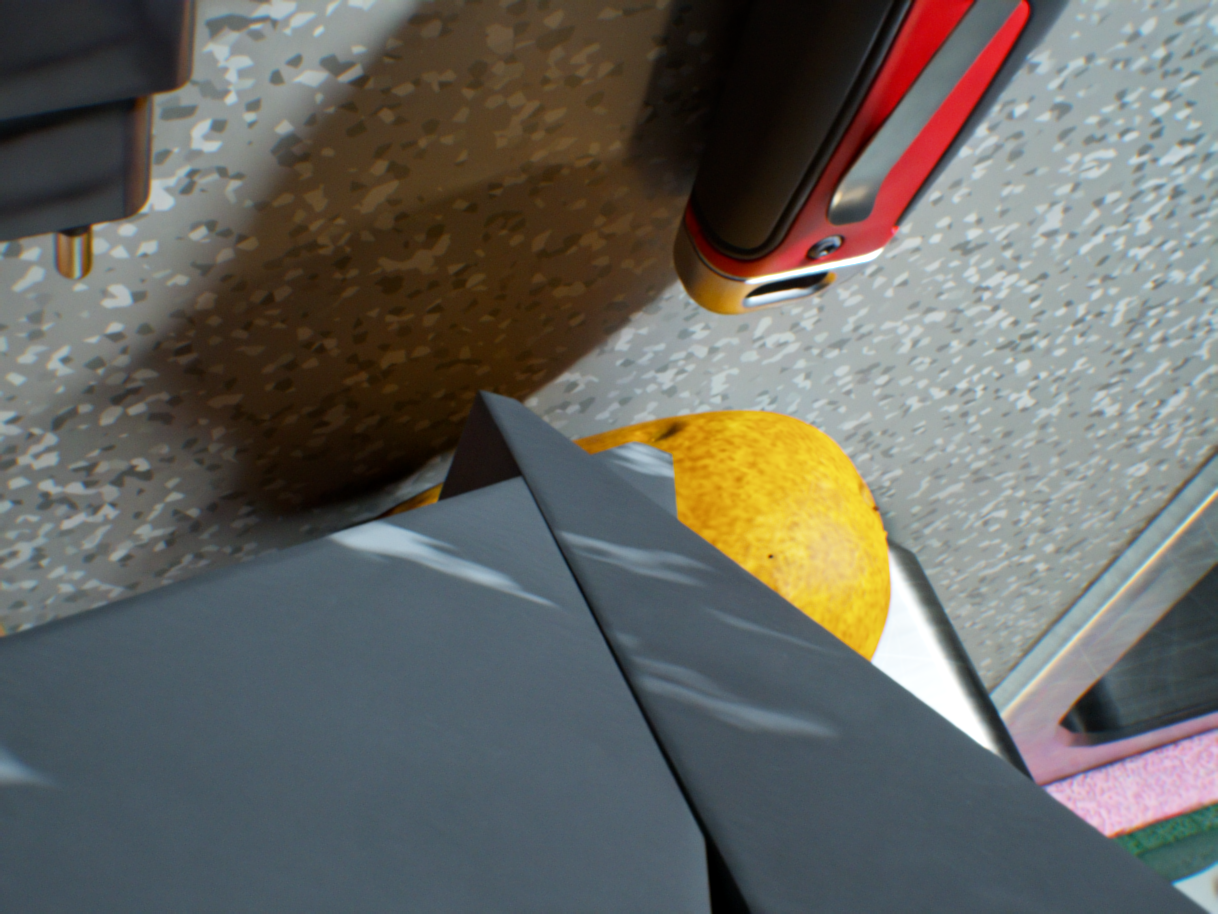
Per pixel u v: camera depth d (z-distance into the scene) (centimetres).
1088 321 37.2
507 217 27.3
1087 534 47.0
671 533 6.8
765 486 29.1
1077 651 53.1
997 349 36.7
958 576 46.0
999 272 34.2
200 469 29.7
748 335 32.6
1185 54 30.5
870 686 5.8
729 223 26.5
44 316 25.3
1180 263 36.6
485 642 5.1
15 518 28.9
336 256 26.6
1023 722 57.5
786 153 25.0
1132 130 31.8
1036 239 33.7
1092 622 51.4
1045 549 46.7
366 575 5.3
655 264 29.7
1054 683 55.4
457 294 28.4
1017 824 5.1
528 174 26.6
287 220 25.5
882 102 24.4
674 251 28.0
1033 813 5.2
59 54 18.6
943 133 25.7
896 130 24.8
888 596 29.6
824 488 29.4
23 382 26.3
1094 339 37.9
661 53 25.6
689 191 28.5
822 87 24.0
